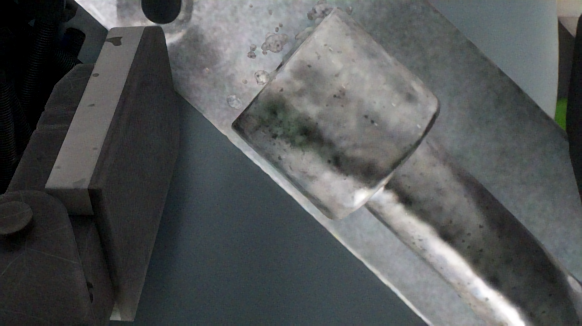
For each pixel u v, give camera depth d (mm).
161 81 126
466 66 119
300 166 103
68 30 445
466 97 120
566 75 499
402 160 98
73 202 101
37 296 86
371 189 99
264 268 296
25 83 414
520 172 119
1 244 93
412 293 128
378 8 122
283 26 127
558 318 98
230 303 298
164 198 127
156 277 341
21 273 89
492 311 101
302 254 283
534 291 98
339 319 254
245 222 318
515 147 119
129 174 109
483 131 120
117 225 104
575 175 112
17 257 91
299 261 283
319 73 99
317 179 103
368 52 101
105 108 110
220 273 313
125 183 108
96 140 105
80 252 97
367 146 98
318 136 100
